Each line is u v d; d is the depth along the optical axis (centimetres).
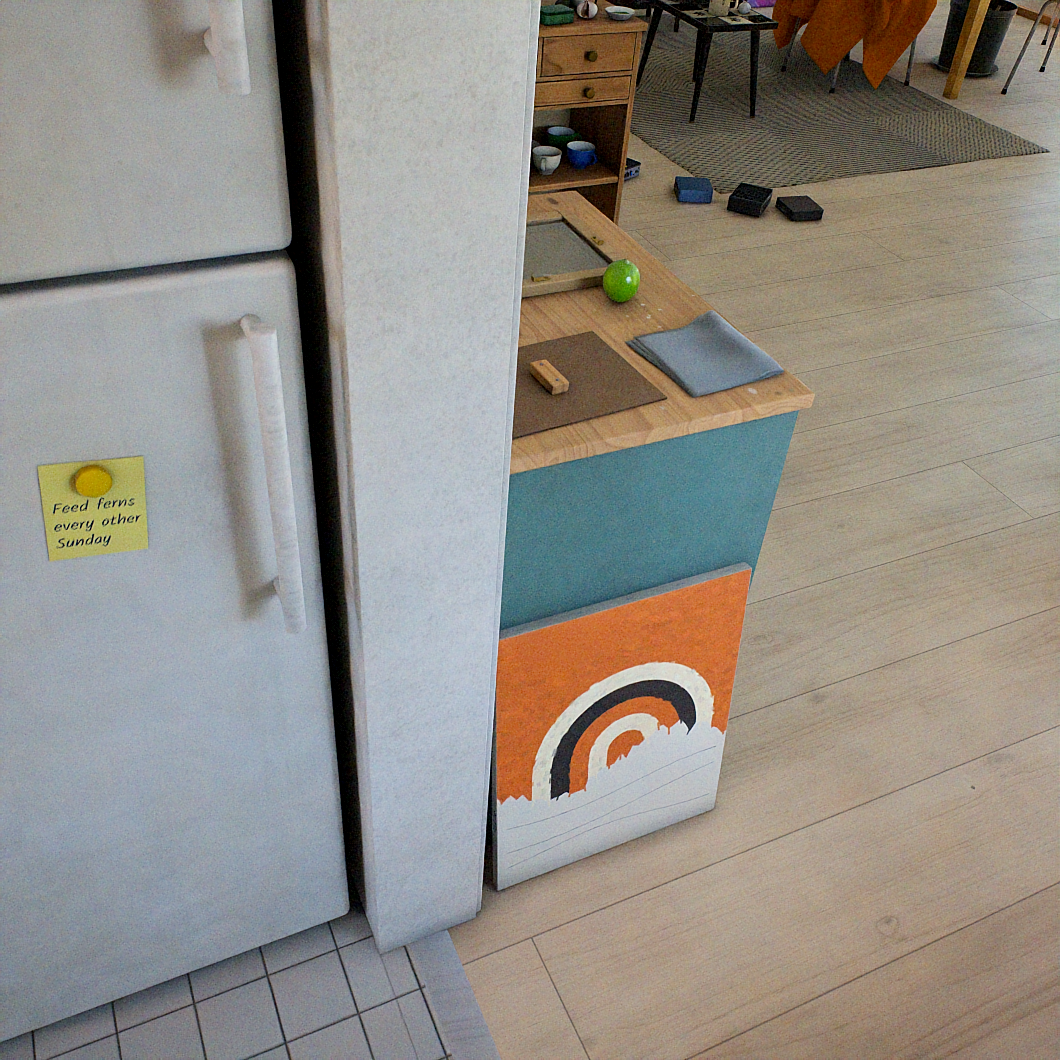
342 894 148.1
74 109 72.6
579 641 140.6
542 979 151.0
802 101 477.6
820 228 368.1
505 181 83.9
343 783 147.6
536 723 145.3
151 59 72.8
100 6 69.6
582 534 131.0
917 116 471.1
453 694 121.9
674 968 153.6
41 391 84.0
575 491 125.7
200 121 76.6
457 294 88.5
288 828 133.3
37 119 72.1
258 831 131.1
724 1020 148.1
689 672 154.1
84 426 87.5
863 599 218.8
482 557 109.7
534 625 136.7
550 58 278.2
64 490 90.2
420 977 150.1
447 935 155.2
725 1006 149.7
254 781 124.8
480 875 151.9
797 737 188.8
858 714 194.0
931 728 192.5
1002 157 437.3
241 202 81.5
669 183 391.8
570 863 165.9
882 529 237.5
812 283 333.6
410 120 77.5
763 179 399.4
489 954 153.4
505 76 78.6
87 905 125.8
